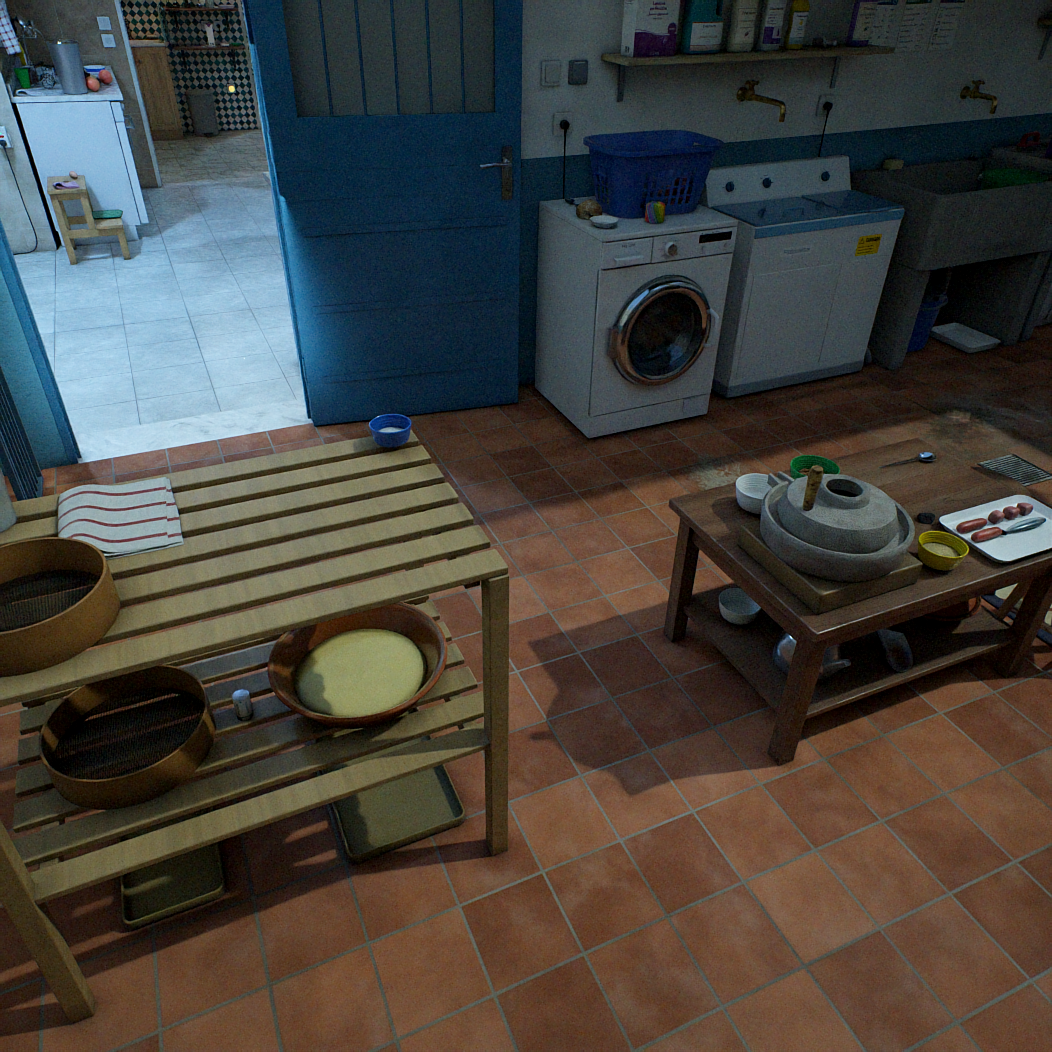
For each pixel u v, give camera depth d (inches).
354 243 126.70
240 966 66.87
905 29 150.59
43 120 205.96
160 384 154.20
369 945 68.32
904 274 155.82
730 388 150.76
